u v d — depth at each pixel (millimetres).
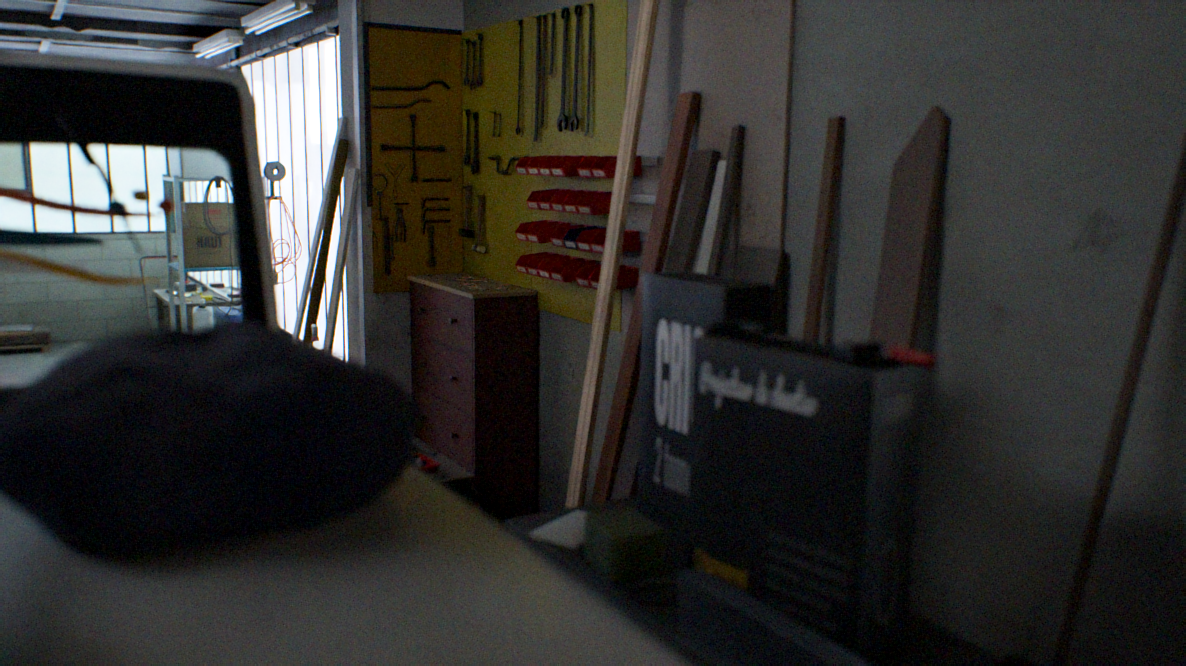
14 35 7693
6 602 1044
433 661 957
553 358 4792
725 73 3508
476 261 5421
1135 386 2232
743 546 2135
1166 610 2325
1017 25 2542
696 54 3641
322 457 1272
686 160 3739
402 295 5441
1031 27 2509
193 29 7804
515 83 4876
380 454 1346
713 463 2176
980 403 2720
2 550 1180
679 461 2604
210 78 2266
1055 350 2517
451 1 5333
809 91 3190
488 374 4772
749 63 3396
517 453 4919
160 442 1158
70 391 1156
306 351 1325
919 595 2954
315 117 6204
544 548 2521
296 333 5388
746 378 2079
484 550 1277
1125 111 2321
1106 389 2409
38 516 1158
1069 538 2523
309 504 1271
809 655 1756
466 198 5386
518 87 4812
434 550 1255
